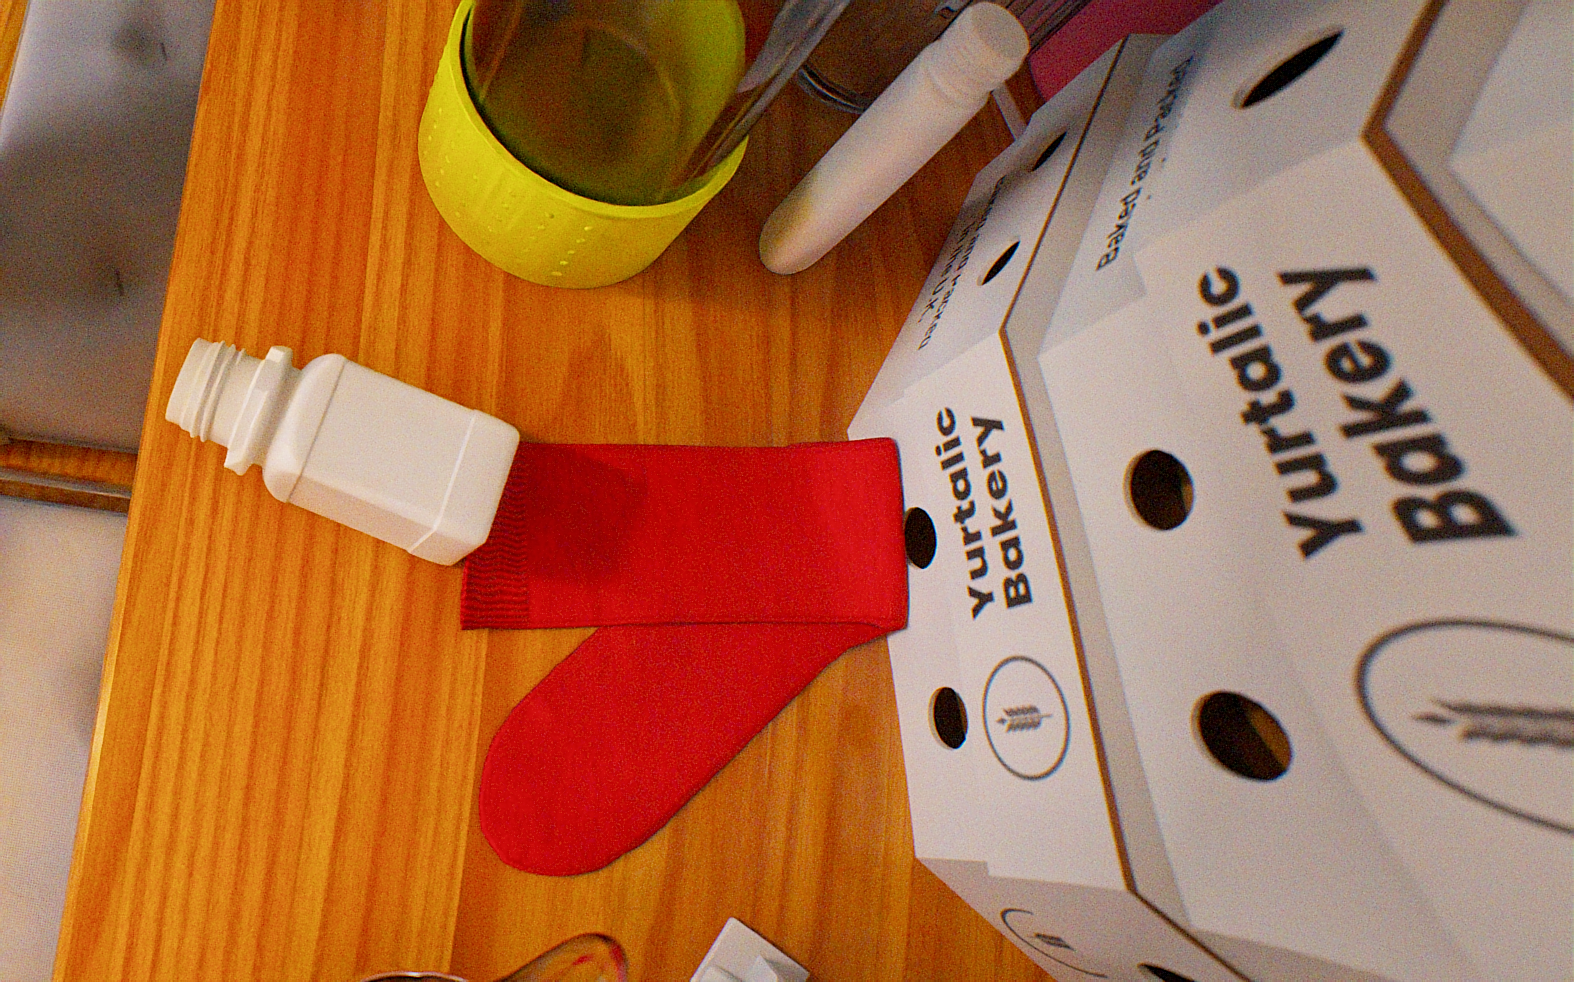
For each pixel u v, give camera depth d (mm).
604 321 378
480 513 315
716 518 350
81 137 698
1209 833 206
